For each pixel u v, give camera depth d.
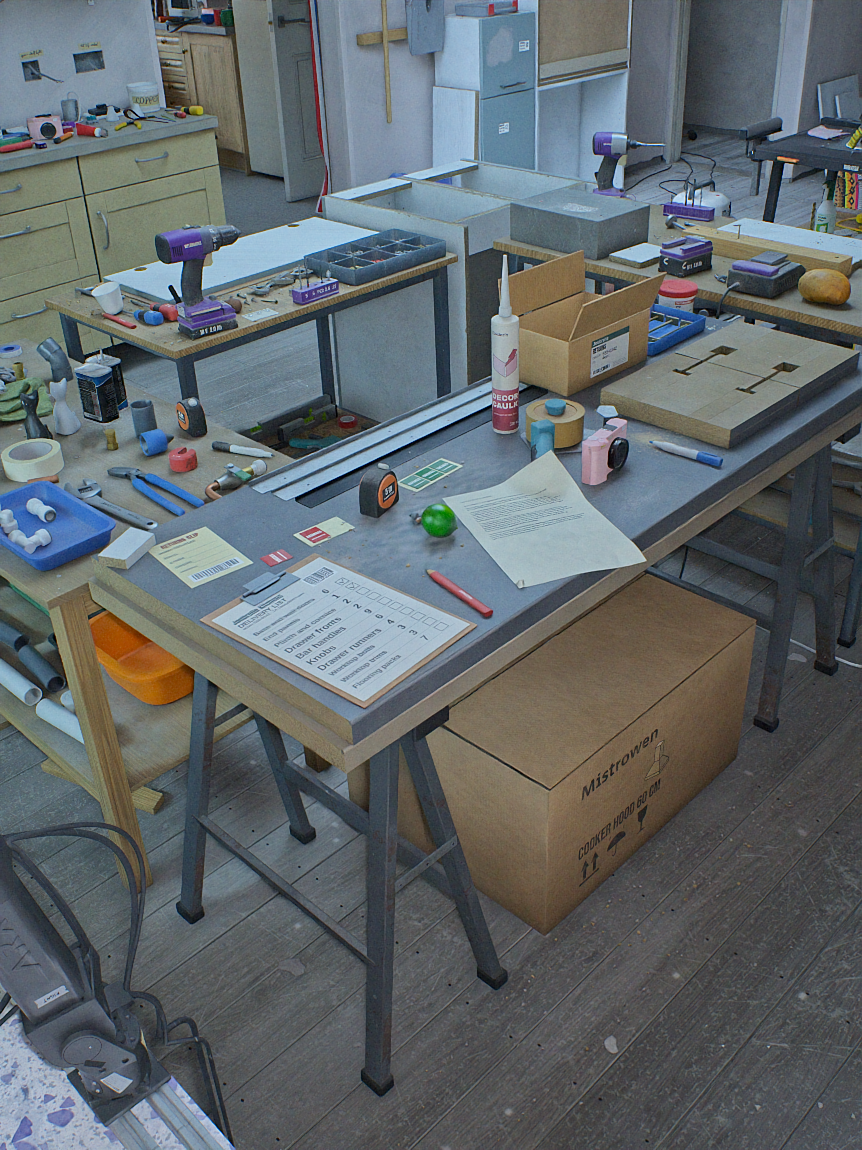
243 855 1.917
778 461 1.997
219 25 7.015
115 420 2.256
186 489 2.063
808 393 2.117
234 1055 1.875
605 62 6.028
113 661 2.227
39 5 4.141
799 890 2.135
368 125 5.477
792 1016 1.900
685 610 2.295
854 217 4.415
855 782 2.379
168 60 7.508
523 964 2.013
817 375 2.128
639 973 1.988
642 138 7.103
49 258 4.027
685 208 3.129
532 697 2.072
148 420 2.235
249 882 2.200
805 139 4.188
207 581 1.647
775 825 2.282
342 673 1.441
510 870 2.053
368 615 1.551
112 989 1.008
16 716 2.264
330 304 2.721
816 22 6.352
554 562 1.658
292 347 4.678
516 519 1.767
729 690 2.285
